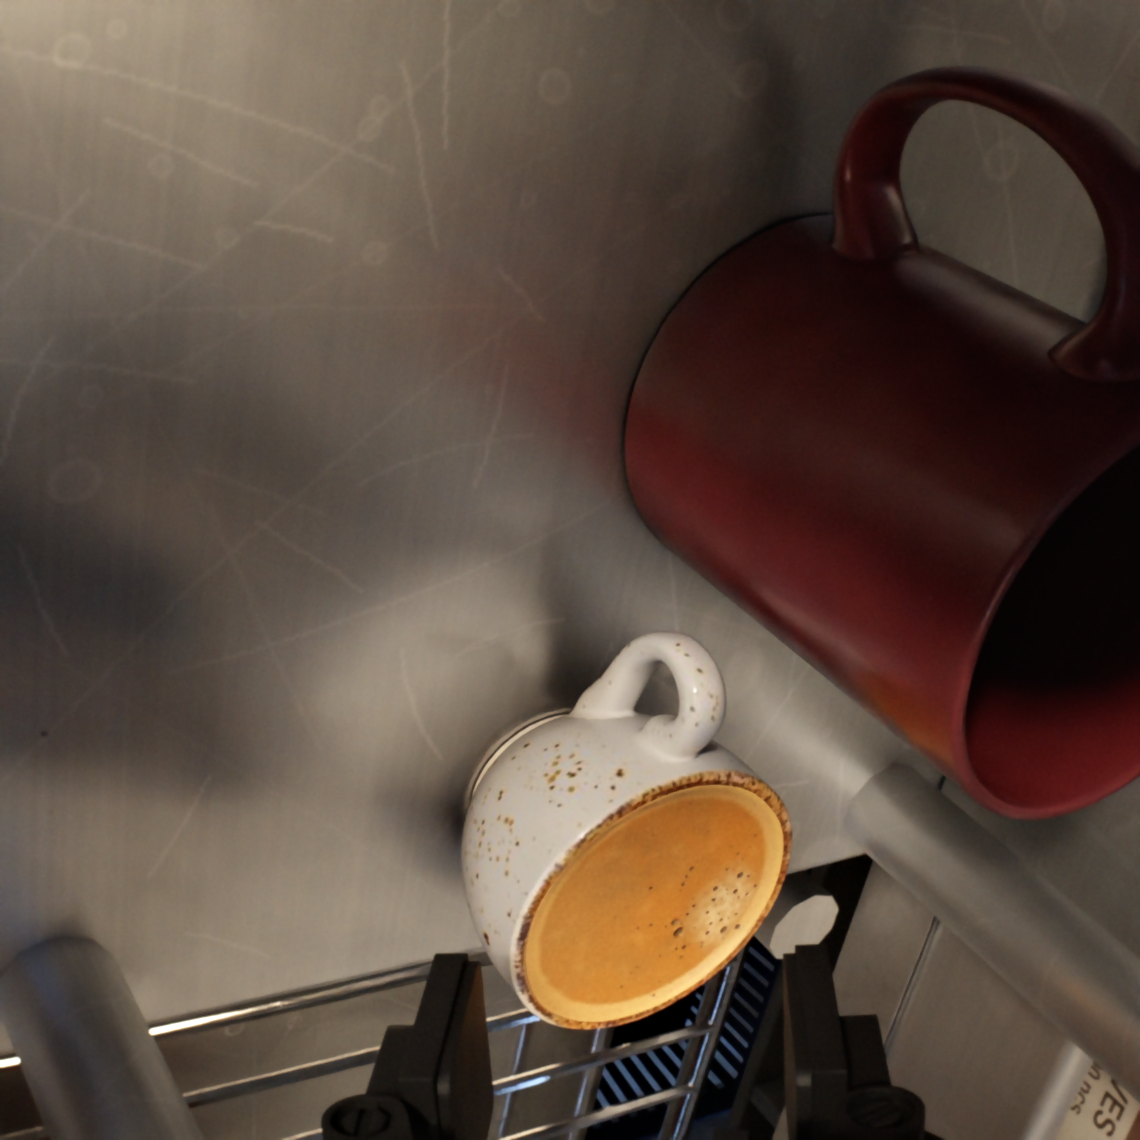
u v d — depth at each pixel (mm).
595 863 304
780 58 288
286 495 282
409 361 281
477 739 334
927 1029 472
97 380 253
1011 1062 443
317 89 247
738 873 328
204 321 257
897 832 400
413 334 279
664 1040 516
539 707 339
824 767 400
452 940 361
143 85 233
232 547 281
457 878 352
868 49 297
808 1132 223
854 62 297
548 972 313
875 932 488
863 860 768
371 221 264
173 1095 279
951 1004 462
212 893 318
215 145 243
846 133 285
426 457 293
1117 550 308
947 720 248
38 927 300
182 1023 404
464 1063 239
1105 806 380
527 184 275
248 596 288
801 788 399
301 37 242
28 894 295
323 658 303
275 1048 530
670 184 290
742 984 1618
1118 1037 342
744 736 378
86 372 251
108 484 263
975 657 240
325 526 289
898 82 271
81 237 240
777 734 383
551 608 327
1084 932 362
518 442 302
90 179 236
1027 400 247
